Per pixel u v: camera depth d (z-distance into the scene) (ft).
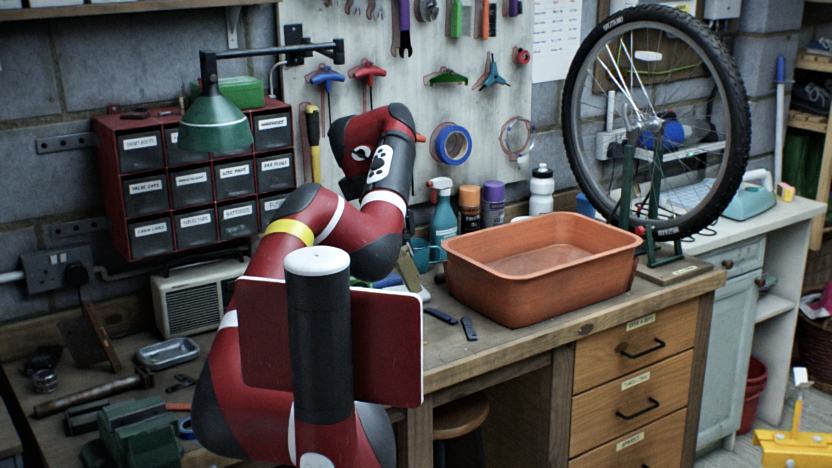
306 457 3.697
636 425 7.968
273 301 3.694
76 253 6.472
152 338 6.805
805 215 9.527
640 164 9.843
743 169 7.088
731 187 7.147
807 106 10.746
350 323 3.593
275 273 4.523
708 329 8.196
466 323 6.923
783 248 10.226
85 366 6.389
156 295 6.666
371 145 6.171
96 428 5.570
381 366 3.657
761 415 10.980
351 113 7.452
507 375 6.851
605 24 7.908
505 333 6.806
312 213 4.814
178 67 6.629
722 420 9.965
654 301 7.463
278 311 3.702
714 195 7.291
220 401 4.026
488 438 8.437
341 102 7.366
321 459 3.675
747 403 10.455
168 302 6.614
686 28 7.176
